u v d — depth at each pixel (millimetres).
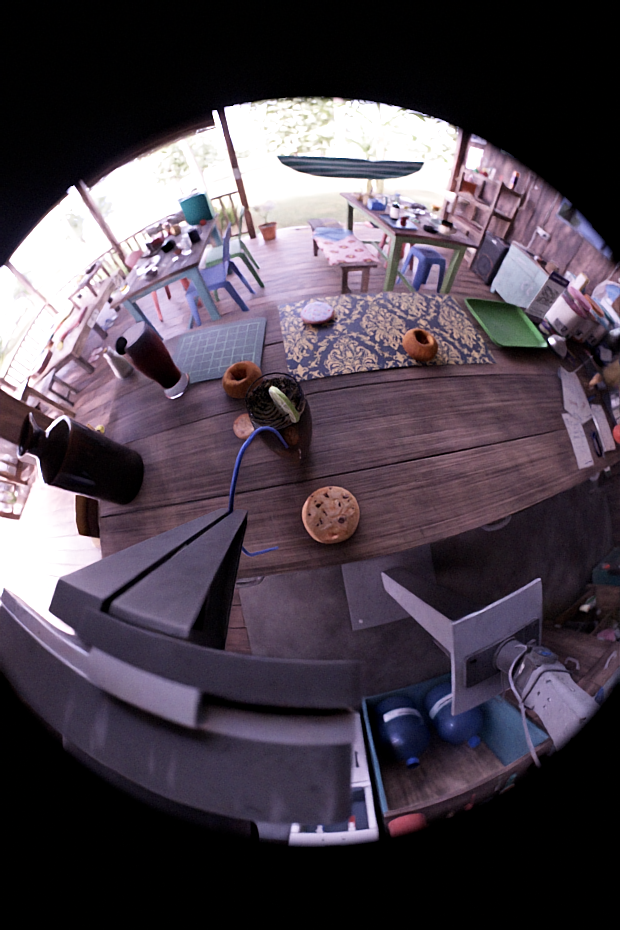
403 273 1625
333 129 1065
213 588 82
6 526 1452
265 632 1129
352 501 361
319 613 1142
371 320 464
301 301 495
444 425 393
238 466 122
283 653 1090
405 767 565
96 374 1783
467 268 1854
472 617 297
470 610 420
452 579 1126
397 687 979
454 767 434
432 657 1012
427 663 1004
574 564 1009
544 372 413
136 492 395
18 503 1377
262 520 373
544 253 921
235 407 429
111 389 1679
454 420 394
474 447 379
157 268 997
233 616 1161
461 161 833
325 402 418
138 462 399
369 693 984
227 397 437
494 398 401
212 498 394
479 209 1279
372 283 1752
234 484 120
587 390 392
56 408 1403
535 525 1138
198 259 950
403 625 1087
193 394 447
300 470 390
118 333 1929
